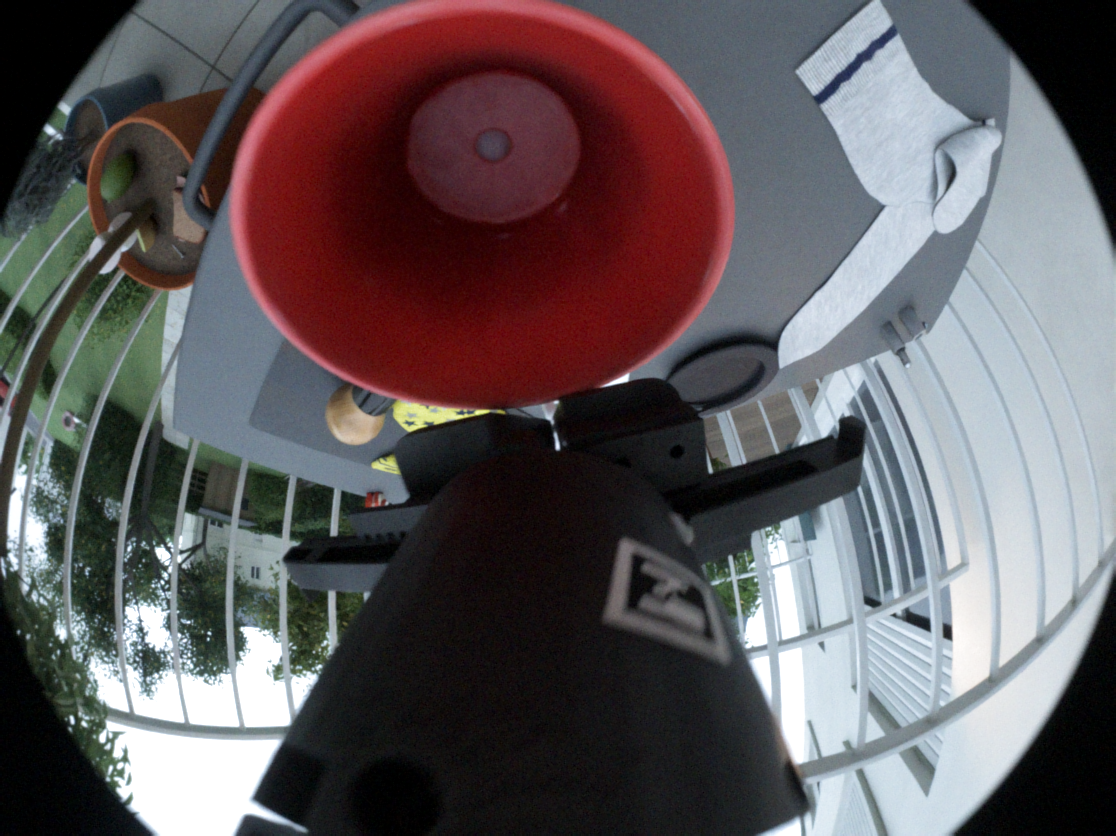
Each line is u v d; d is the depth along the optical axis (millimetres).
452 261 122
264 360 197
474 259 127
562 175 118
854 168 100
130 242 175
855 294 187
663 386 77
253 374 208
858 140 83
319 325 73
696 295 72
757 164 114
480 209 128
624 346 96
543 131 99
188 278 304
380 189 91
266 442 319
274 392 231
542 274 122
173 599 228
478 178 114
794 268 173
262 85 238
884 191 104
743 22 52
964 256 123
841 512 275
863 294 186
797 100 78
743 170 118
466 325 114
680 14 56
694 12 54
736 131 100
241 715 220
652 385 77
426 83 66
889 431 272
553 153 109
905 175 88
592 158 103
